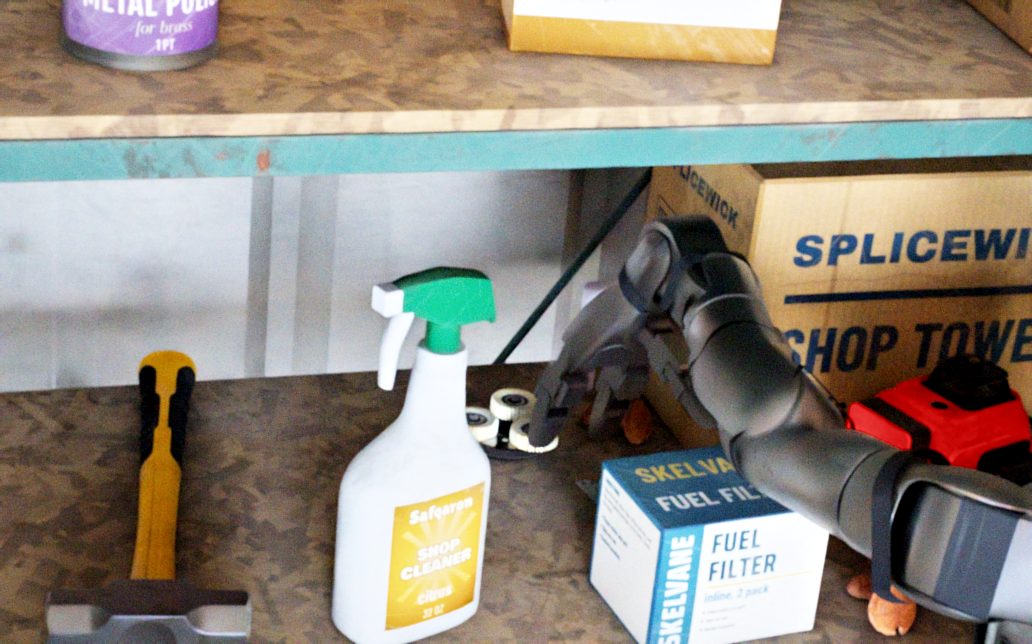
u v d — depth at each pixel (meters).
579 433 1.771
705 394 1.443
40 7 1.295
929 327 1.699
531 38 1.305
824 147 1.284
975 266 1.687
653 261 1.547
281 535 1.589
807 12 1.433
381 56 1.277
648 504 1.479
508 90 1.245
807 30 1.398
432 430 1.431
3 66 1.200
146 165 1.163
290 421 1.744
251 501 1.628
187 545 1.566
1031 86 1.336
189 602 1.420
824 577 1.608
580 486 1.641
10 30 1.254
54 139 1.145
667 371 1.571
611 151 1.243
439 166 1.215
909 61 1.360
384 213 2.035
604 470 1.526
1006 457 1.601
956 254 1.677
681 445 1.769
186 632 1.411
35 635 1.452
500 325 2.127
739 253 1.551
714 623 1.503
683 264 1.522
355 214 2.026
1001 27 1.427
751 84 1.294
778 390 1.401
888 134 1.294
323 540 1.588
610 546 1.529
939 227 1.663
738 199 1.636
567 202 2.089
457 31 1.332
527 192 2.071
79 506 1.600
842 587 1.598
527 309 2.127
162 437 1.637
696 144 1.258
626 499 1.498
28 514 1.585
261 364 2.095
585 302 1.804
